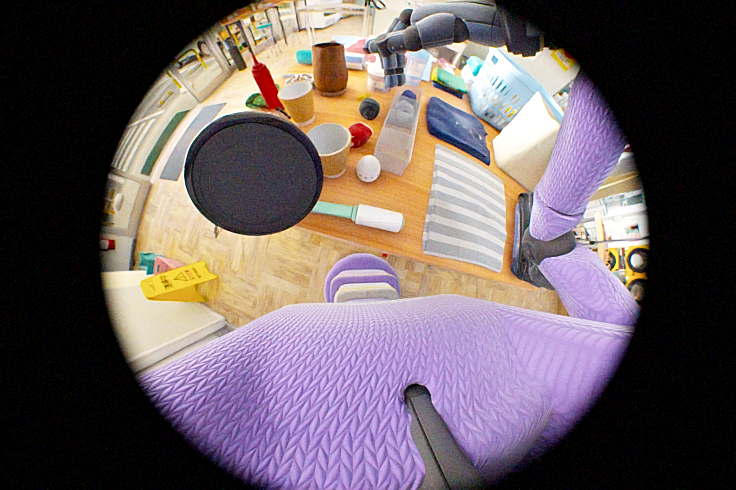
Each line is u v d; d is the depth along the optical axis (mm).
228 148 77
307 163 134
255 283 969
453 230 364
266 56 1184
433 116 393
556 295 1502
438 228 358
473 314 136
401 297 1120
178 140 869
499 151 412
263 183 121
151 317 343
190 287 770
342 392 65
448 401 56
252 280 967
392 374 79
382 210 306
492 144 453
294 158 122
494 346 88
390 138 376
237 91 1061
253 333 97
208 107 966
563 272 105
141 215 696
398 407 57
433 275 1173
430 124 376
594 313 56
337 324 137
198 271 775
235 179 99
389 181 361
